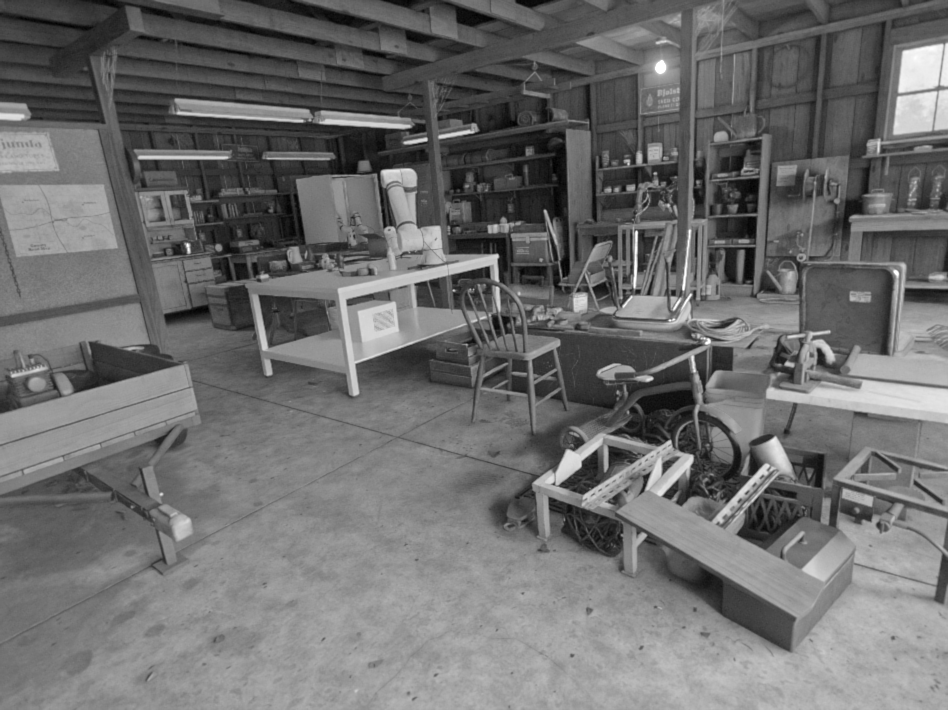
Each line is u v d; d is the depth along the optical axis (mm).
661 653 1544
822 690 1394
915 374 2155
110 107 4057
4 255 3660
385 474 2713
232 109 4512
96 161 4011
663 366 2189
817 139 5580
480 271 8746
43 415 2211
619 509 1788
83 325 4054
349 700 1479
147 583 2035
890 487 1811
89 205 4004
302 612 1820
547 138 7415
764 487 1866
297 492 2610
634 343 3085
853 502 1752
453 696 1465
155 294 4434
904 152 5047
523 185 7699
